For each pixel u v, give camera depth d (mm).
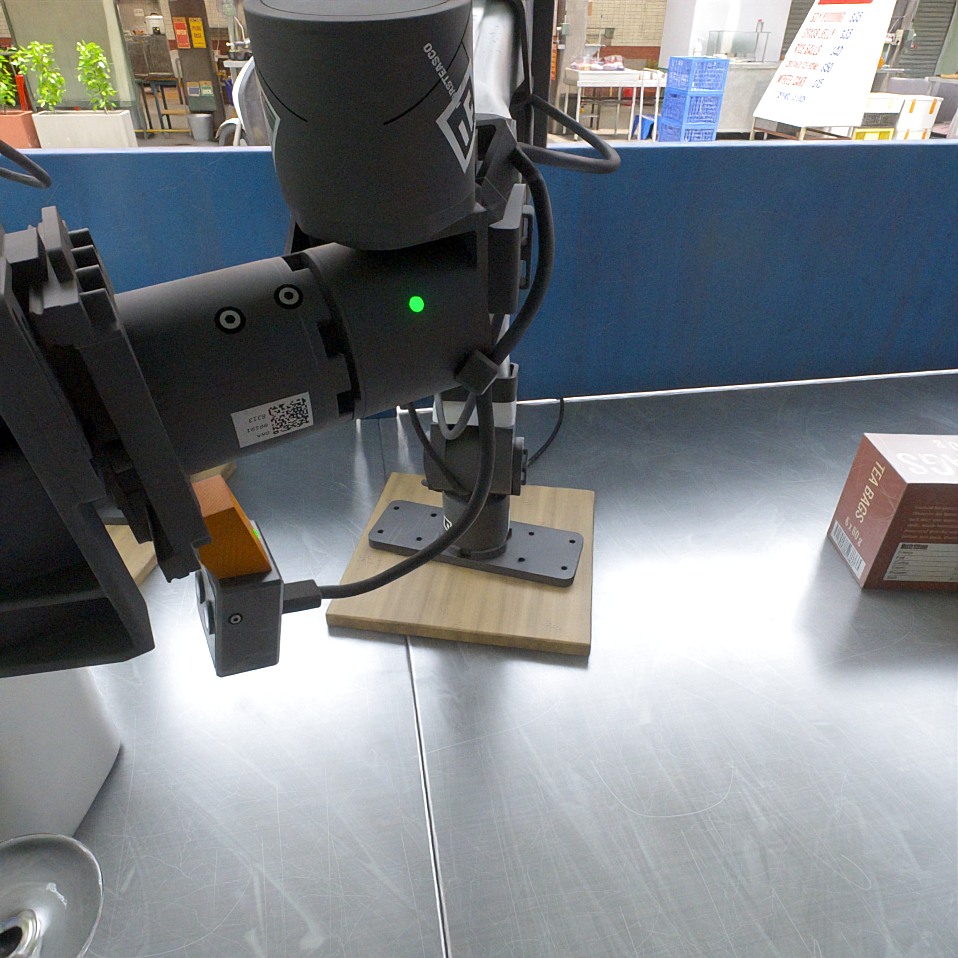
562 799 465
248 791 466
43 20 7409
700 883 421
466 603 599
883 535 610
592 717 521
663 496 765
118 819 449
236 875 421
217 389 191
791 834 448
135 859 428
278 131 177
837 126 6842
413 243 201
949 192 885
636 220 829
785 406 951
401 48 158
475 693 537
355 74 159
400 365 215
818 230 880
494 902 410
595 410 932
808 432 891
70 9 7401
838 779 481
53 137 5979
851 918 406
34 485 171
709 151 800
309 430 218
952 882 424
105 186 706
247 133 5790
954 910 411
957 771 488
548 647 569
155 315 188
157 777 474
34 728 392
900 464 601
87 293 159
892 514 597
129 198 716
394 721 515
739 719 521
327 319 202
